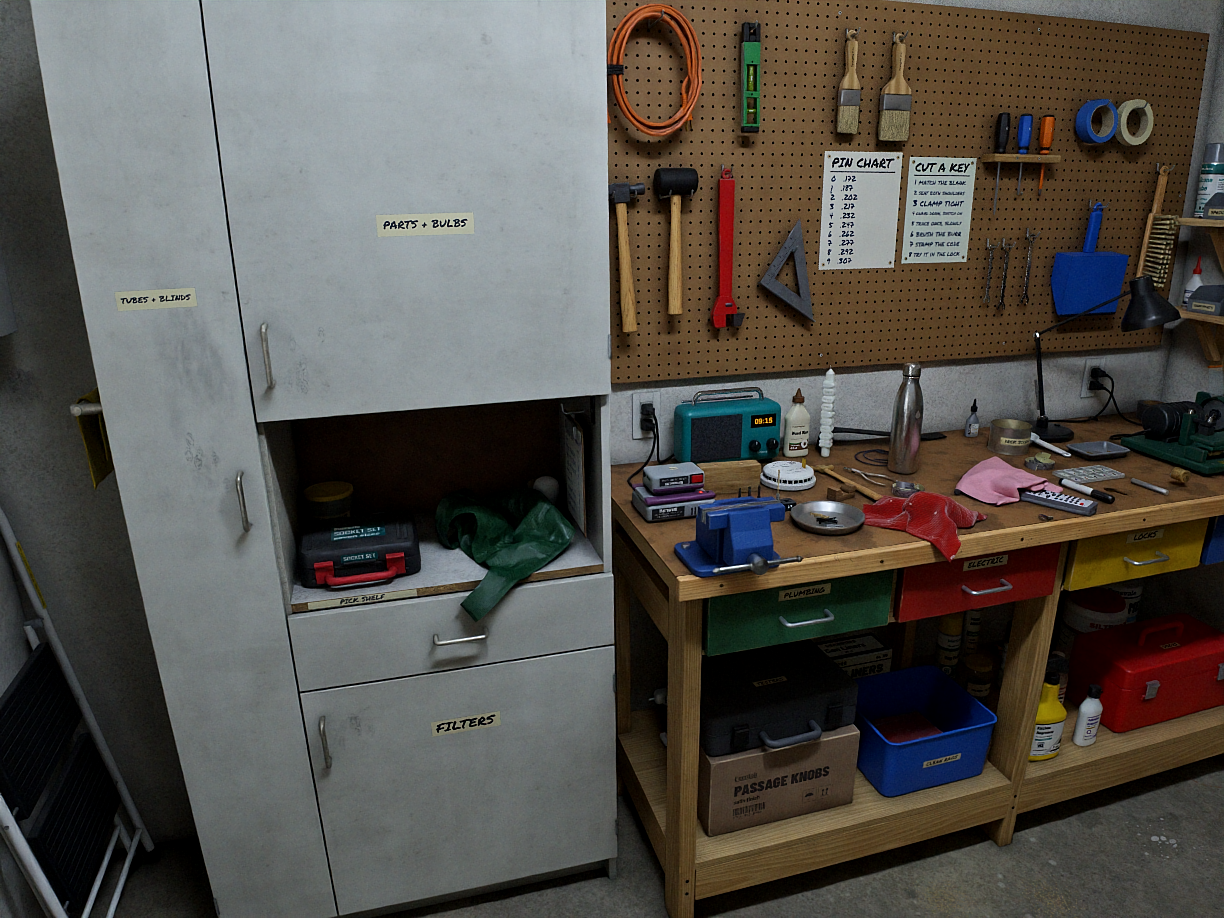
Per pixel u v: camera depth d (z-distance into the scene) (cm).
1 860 151.6
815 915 179.7
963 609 167.1
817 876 190.5
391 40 125.4
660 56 175.3
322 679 153.8
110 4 113.6
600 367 150.8
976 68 196.2
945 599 164.8
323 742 154.0
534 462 196.6
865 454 208.5
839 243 199.9
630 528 169.2
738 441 197.0
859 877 189.8
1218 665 209.8
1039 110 204.4
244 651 148.0
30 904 160.3
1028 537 162.0
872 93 190.9
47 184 152.6
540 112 134.7
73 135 117.2
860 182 196.6
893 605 163.7
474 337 142.8
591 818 181.4
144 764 192.5
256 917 165.4
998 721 193.9
